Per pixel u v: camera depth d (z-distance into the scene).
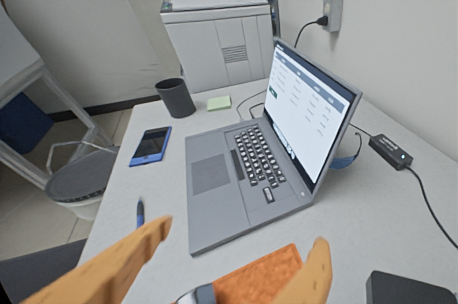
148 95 2.166
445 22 0.440
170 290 0.304
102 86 1.969
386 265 0.320
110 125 1.942
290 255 0.330
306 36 1.009
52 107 1.923
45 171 1.517
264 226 0.373
